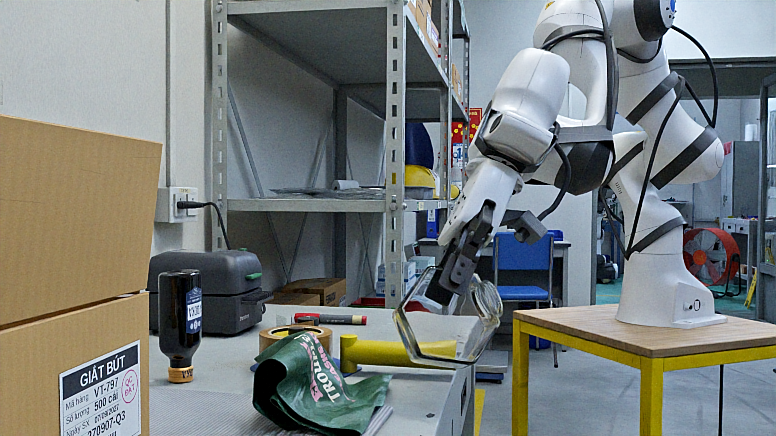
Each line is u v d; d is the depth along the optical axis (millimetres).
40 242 362
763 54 4844
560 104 869
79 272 401
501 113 836
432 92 2823
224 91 1564
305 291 1953
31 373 363
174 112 1422
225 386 835
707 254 7389
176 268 1139
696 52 4928
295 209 1544
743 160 8332
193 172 1535
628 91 1271
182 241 1488
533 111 836
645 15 1108
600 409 3338
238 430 663
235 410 726
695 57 4930
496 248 4160
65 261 386
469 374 1307
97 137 401
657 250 1318
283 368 772
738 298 7227
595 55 997
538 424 3109
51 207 368
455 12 3251
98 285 423
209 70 1609
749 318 5983
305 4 1527
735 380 3894
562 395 3576
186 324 836
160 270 1143
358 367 927
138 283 473
